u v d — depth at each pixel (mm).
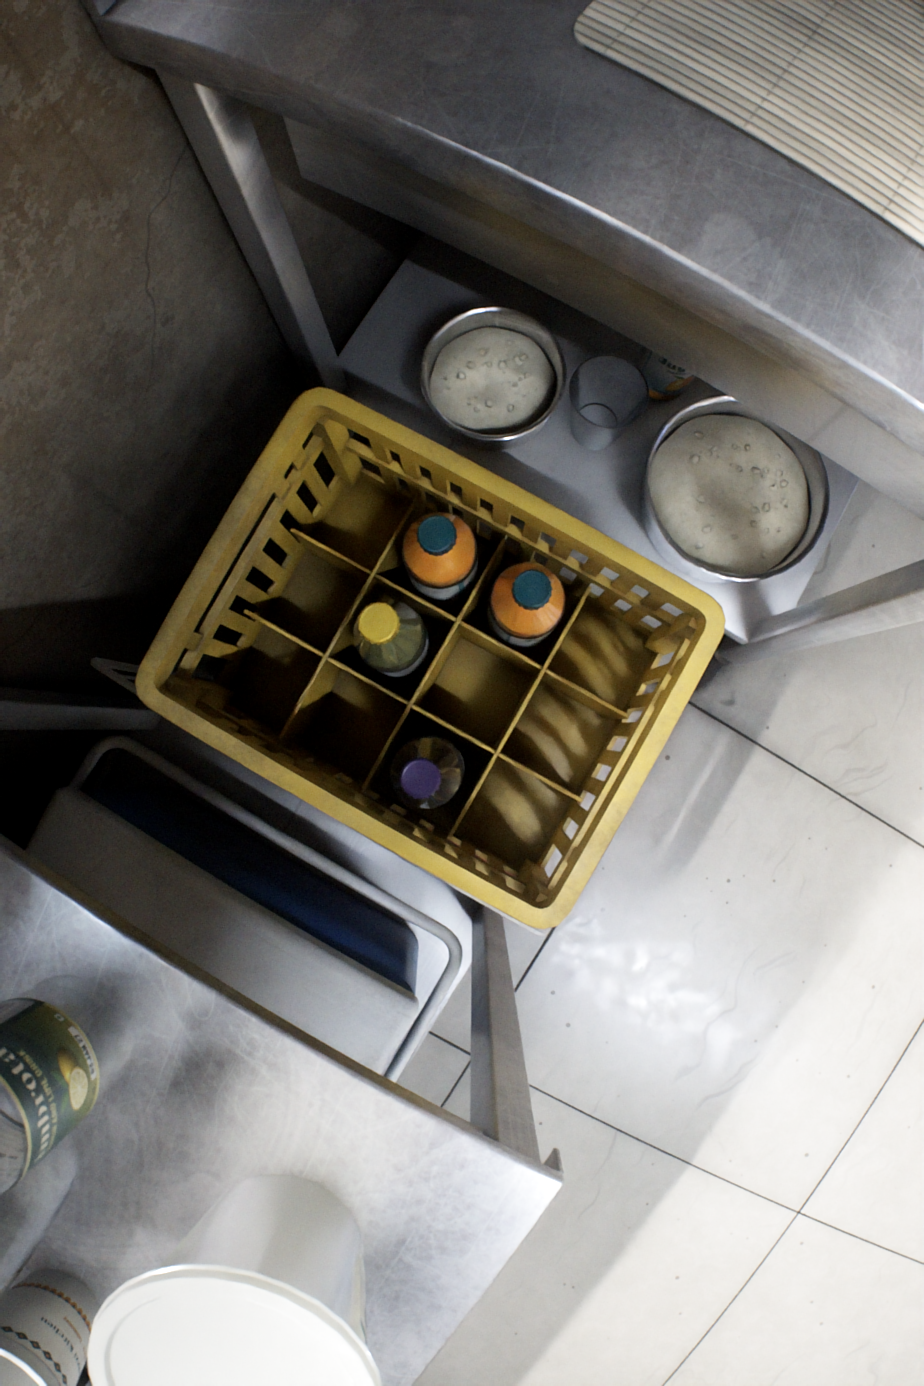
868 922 1212
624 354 1048
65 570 769
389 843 688
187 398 807
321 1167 413
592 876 1214
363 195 545
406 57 383
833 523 1041
